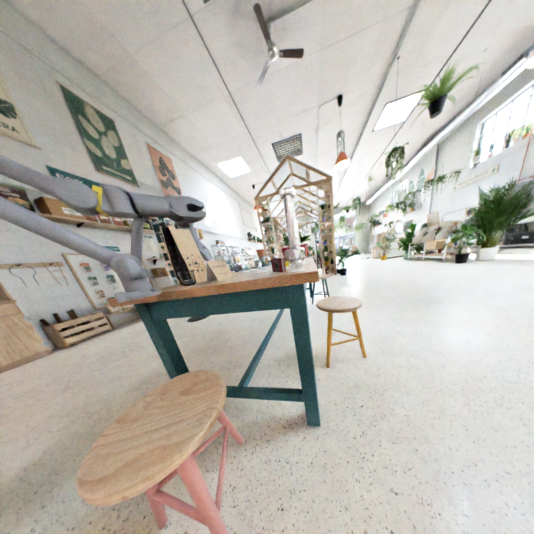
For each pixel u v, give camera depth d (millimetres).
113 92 3399
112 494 252
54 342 2299
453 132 6281
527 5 3145
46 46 2529
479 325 1216
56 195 347
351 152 7023
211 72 3376
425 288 2277
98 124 3066
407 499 460
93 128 2987
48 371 1639
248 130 4951
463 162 6004
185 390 454
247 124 4766
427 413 674
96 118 3048
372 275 3881
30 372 1685
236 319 2291
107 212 413
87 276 2721
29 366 1844
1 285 1821
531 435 552
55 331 2195
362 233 16131
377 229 14055
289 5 2654
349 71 3794
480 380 780
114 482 265
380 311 1758
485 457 518
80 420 941
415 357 1000
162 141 4493
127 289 450
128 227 3220
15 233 2106
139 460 293
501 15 3231
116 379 1298
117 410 971
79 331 2403
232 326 2044
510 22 3369
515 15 3268
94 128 3001
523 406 642
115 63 3000
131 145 3658
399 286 2586
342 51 3388
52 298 2353
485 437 567
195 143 5146
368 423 673
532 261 2762
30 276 2187
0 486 666
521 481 459
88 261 2753
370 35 3204
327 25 2963
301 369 601
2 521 557
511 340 1009
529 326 1112
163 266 4159
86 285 2701
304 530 437
